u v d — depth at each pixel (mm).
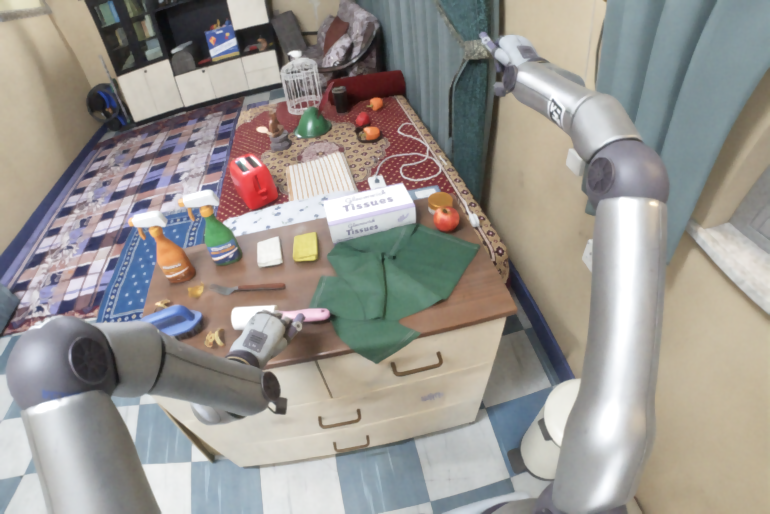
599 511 289
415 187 1755
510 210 1690
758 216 579
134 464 261
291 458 1242
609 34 569
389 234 1030
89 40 3474
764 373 538
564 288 1339
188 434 1118
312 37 4186
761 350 539
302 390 905
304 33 4010
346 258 976
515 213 1644
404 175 1833
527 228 1558
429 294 870
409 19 2169
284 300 917
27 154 2731
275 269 994
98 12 3077
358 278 912
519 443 1287
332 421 1064
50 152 3055
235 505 1205
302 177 1901
